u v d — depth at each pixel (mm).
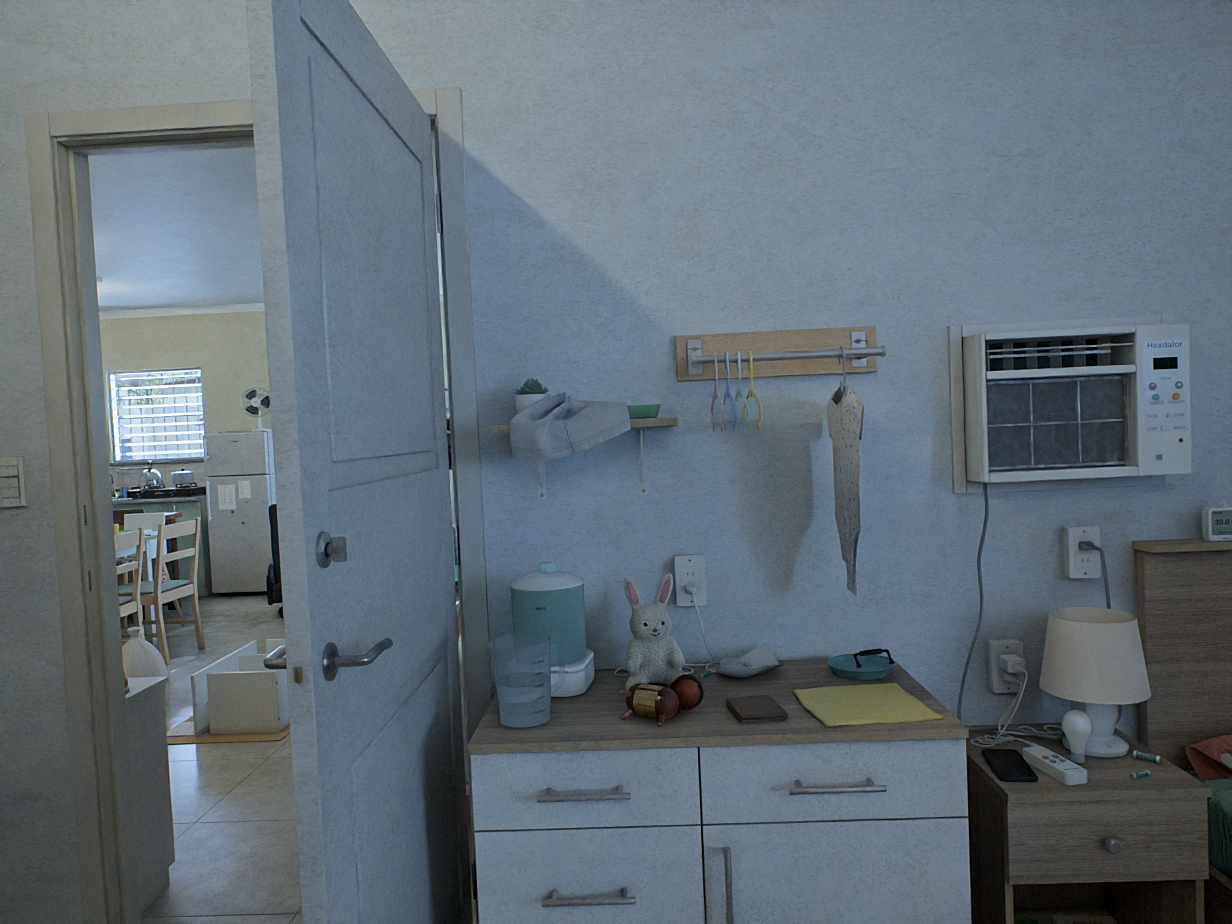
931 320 2023
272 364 1165
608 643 2080
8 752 2142
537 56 2028
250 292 7425
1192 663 1980
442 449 2007
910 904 1586
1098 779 1720
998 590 2044
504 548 2079
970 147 2004
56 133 2062
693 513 2060
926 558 2046
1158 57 1981
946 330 2023
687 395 2049
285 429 1168
